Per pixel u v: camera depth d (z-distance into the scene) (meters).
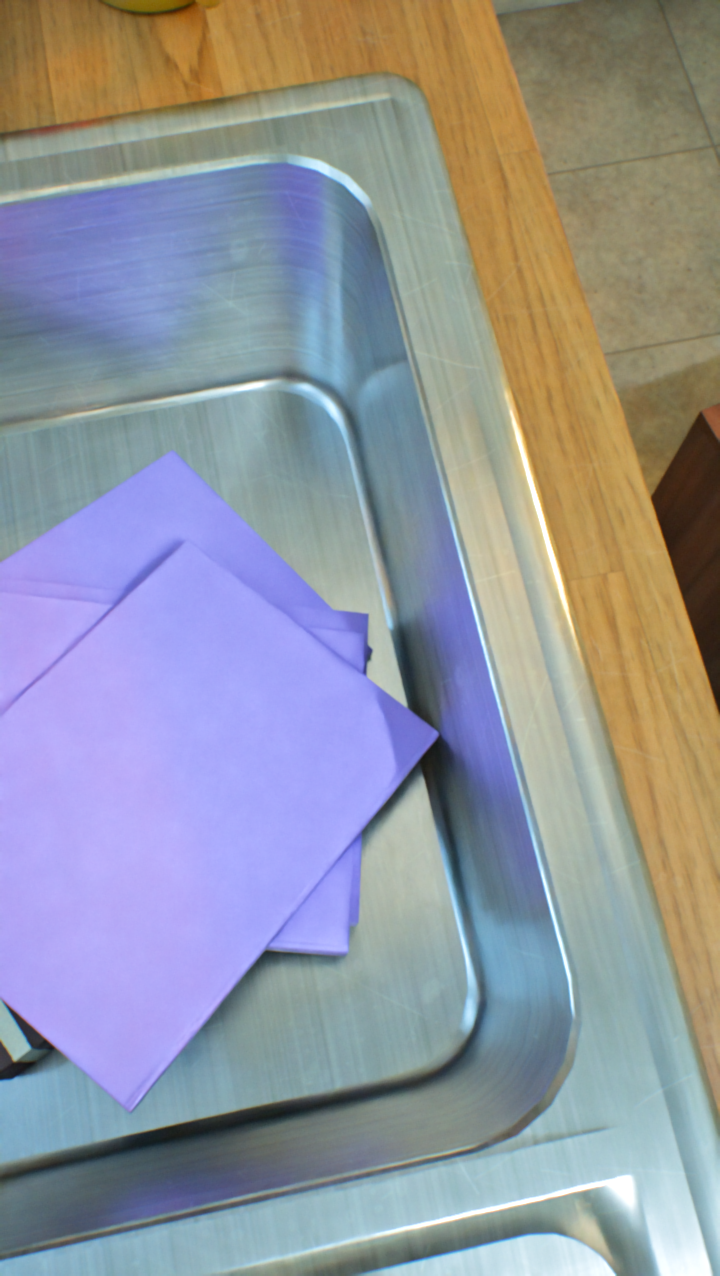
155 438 0.676
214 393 0.684
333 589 0.646
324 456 0.673
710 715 0.448
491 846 0.506
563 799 0.435
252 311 0.628
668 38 1.716
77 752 0.547
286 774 0.558
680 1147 0.397
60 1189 0.482
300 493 0.665
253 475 0.669
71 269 0.570
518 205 0.524
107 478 0.668
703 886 0.427
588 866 0.427
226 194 0.546
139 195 0.535
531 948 0.465
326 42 0.554
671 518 1.105
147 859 0.530
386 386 0.558
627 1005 0.412
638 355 1.544
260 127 0.535
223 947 0.517
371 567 0.650
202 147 0.531
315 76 0.547
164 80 0.546
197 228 0.562
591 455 0.484
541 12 1.731
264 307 0.627
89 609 0.591
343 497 0.664
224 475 0.669
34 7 0.560
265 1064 0.567
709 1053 0.409
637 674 0.453
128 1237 0.388
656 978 0.413
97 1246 0.387
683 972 0.418
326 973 0.581
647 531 0.473
